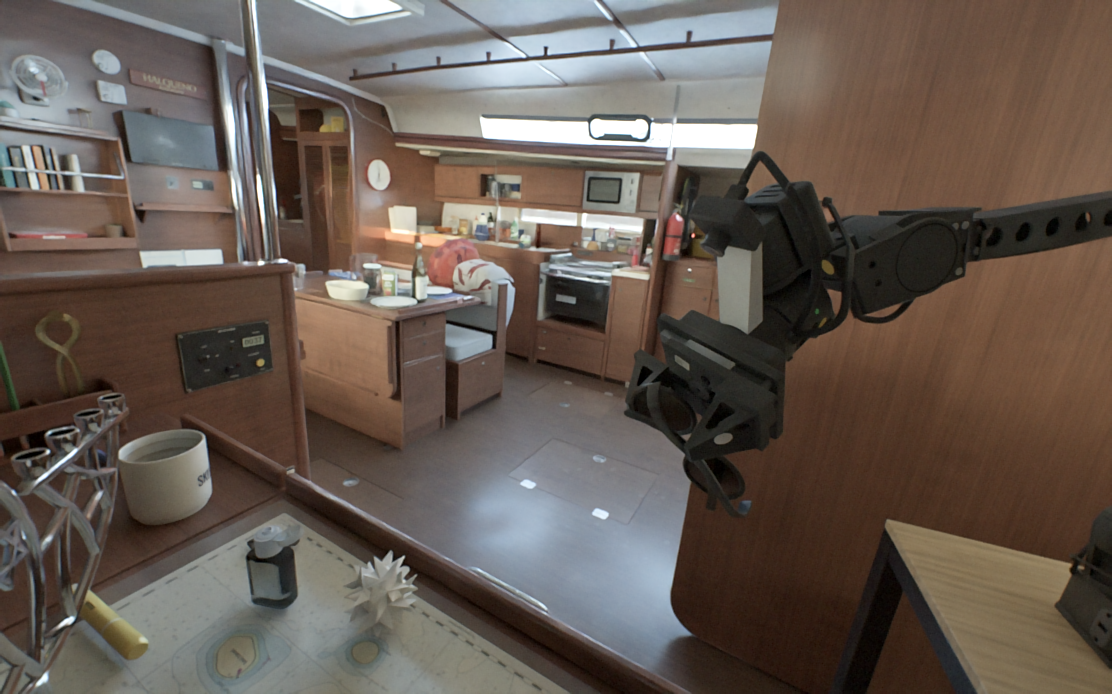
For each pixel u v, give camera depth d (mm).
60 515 269
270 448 991
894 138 896
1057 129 786
